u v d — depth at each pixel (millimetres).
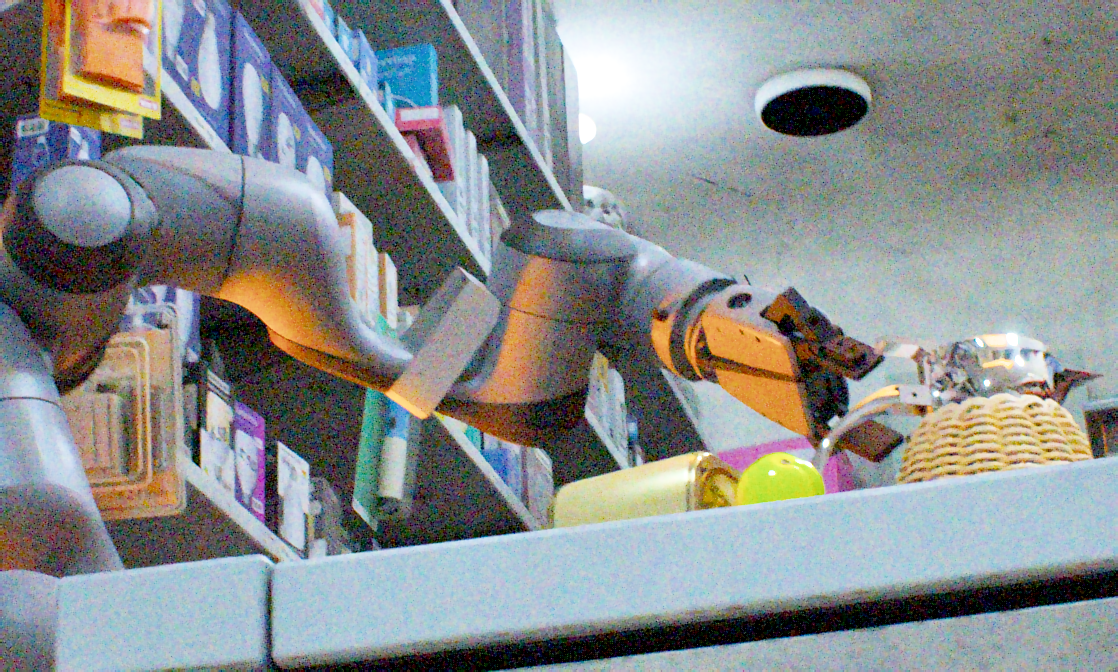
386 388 1997
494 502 4419
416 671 870
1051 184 6723
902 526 819
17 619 1587
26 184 1796
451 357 2003
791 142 6470
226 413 3119
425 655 856
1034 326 6780
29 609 1592
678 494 934
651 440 6360
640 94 6212
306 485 3390
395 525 4506
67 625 880
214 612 868
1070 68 6169
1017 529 809
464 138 4461
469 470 4274
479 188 4528
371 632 851
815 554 823
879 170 6630
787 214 6836
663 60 6065
